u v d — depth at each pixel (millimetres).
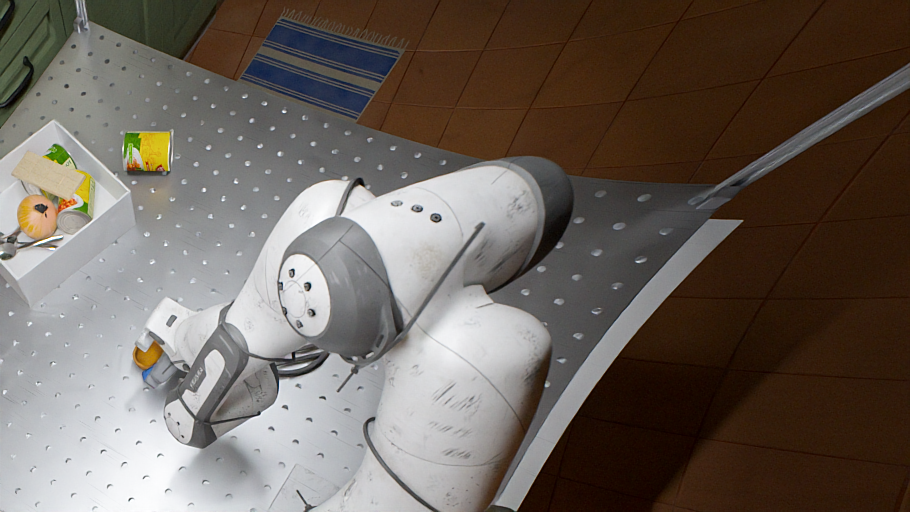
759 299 1797
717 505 1646
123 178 1296
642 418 1725
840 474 1654
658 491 1664
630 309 1062
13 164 1253
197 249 1214
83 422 1124
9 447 1128
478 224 433
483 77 2139
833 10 2009
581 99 2055
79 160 1266
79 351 1175
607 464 1695
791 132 1924
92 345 1175
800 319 1769
